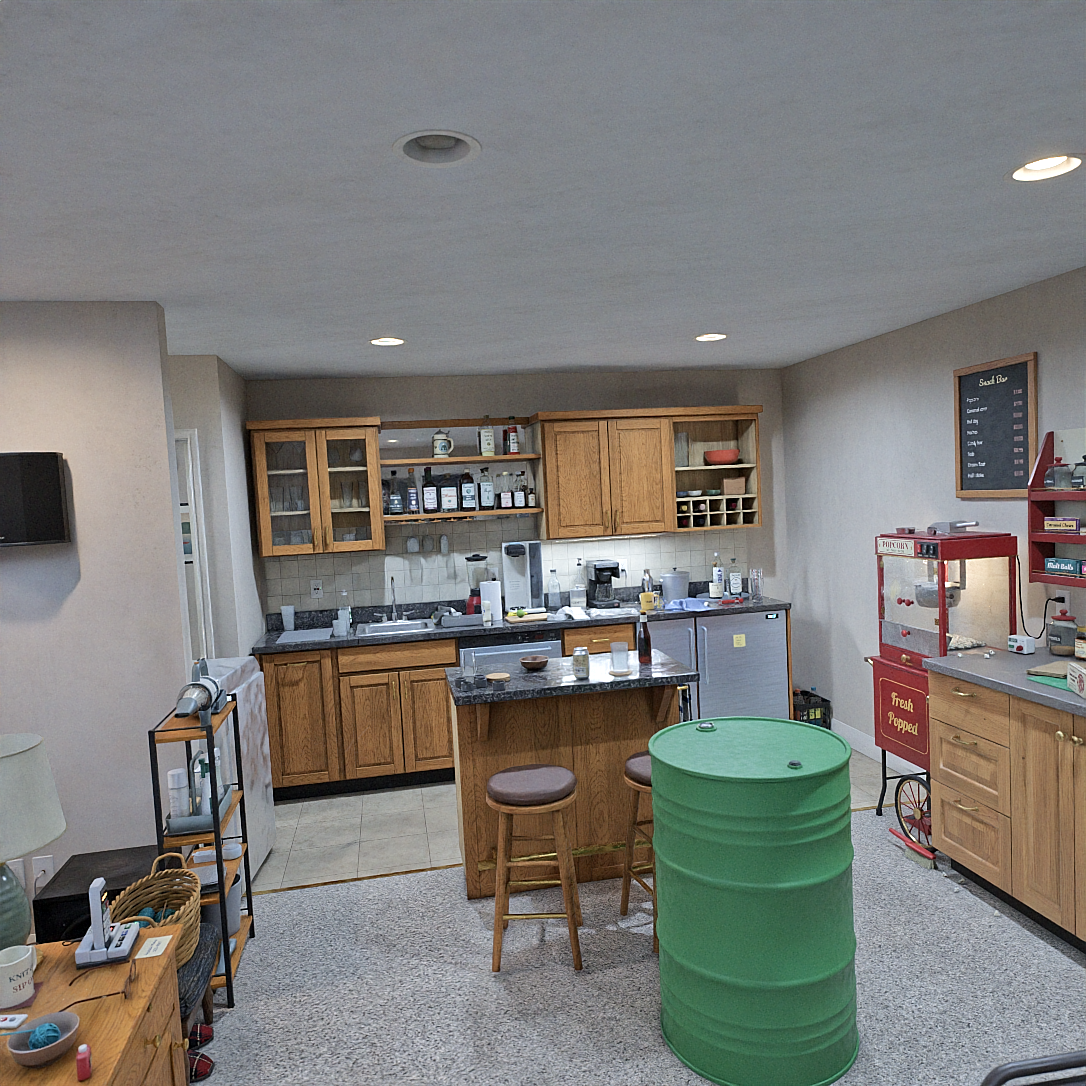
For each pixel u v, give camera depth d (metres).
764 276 3.121
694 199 2.244
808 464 5.390
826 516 5.211
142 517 3.052
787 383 5.597
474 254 2.648
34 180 1.895
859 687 4.963
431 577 5.257
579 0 1.309
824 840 2.222
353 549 4.841
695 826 2.261
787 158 1.993
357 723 4.620
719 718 2.742
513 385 5.307
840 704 5.188
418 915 3.290
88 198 2.019
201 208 2.124
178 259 2.542
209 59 1.425
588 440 5.093
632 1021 2.566
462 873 3.638
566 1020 2.588
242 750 3.563
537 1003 2.682
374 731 4.642
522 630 4.758
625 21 1.375
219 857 2.709
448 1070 2.389
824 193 2.250
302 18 1.320
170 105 1.579
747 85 1.617
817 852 2.212
